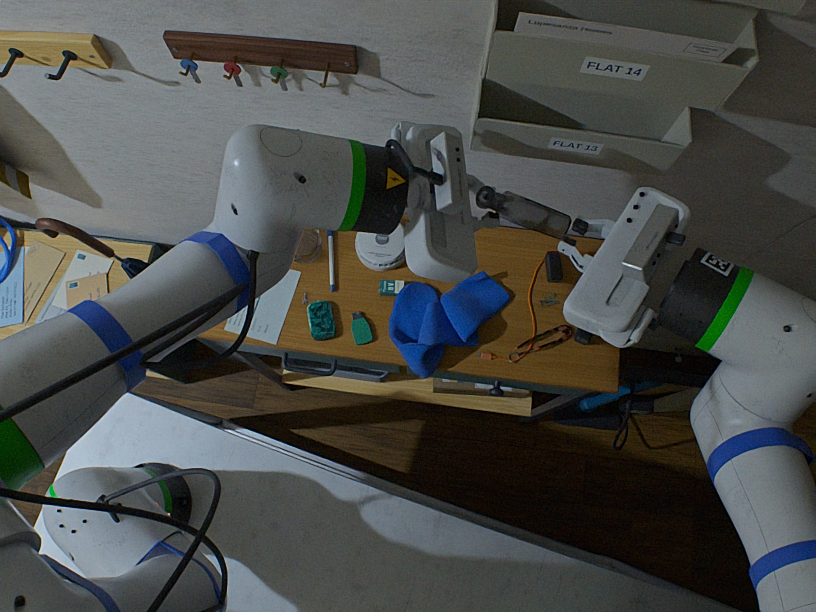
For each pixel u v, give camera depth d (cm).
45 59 77.2
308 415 180.1
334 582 94.8
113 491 77.5
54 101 90.7
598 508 171.7
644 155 73.4
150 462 99.3
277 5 65.2
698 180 88.3
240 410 180.6
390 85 77.2
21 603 37.7
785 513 53.2
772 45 59.4
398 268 108.5
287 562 95.7
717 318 57.8
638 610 93.1
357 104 82.5
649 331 171.6
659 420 179.1
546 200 102.5
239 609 93.6
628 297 62.7
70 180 121.3
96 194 127.2
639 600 93.6
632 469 174.9
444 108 80.6
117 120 94.7
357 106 83.0
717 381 64.0
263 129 56.3
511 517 171.2
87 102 90.1
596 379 102.4
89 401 50.3
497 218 69.9
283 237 61.8
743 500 56.9
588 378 102.4
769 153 78.3
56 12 69.6
